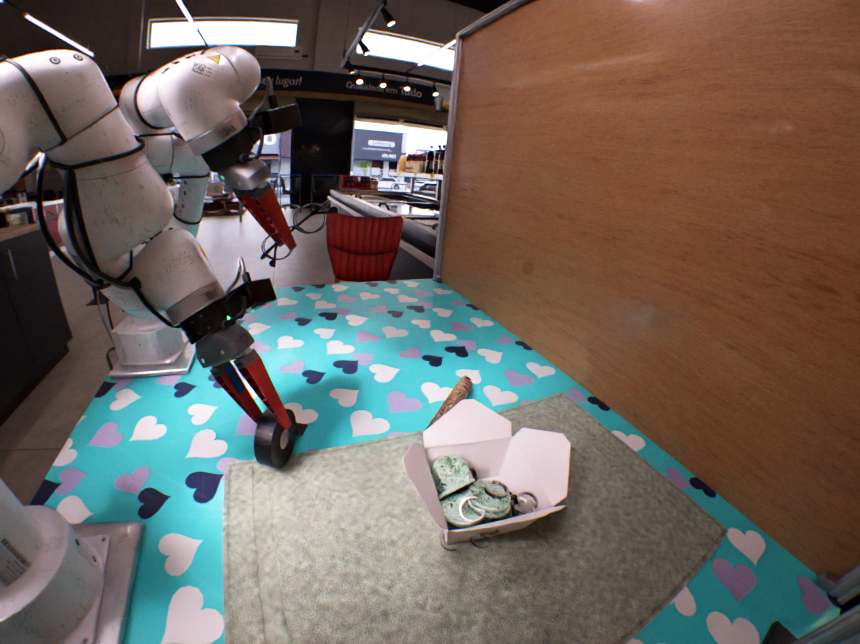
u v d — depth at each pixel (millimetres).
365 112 8515
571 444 498
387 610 254
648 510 364
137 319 541
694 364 433
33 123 135
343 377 641
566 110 623
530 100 718
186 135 296
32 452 869
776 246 304
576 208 646
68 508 258
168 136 422
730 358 376
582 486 415
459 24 8556
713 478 386
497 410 584
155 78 287
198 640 189
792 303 290
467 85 962
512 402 608
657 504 372
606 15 466
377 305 997
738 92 306
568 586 277
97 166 196
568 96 609
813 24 193
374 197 4161
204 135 298
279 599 246
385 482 414
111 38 5145
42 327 1272
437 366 711
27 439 912
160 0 5270
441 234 1220
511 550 325
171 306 318
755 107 291
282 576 271
